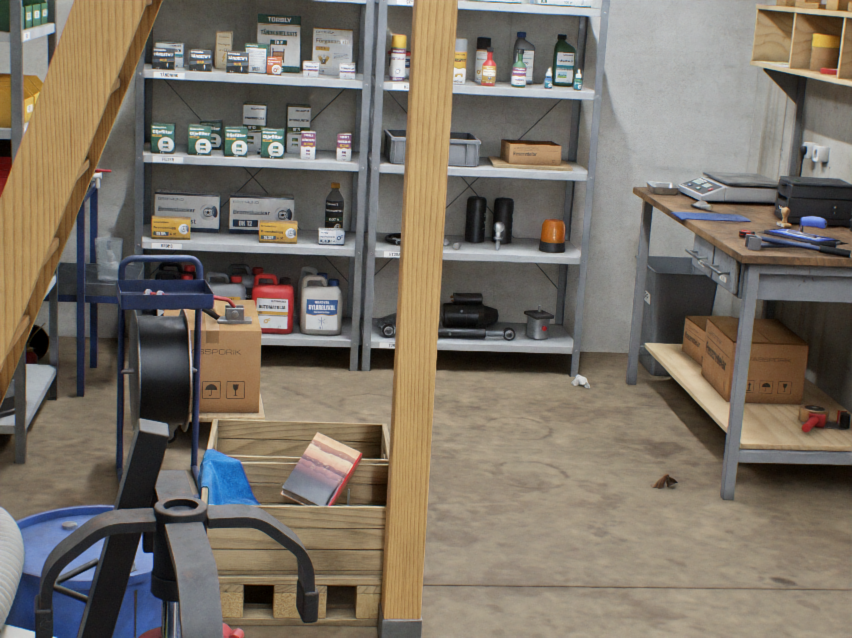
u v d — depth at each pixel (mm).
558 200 6890
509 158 6469
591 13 6238
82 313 5819
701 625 4125
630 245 6981
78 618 2824
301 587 1392
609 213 6932
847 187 5559
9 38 4750
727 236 5246
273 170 6717
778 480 5387
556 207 6898
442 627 4015
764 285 5010
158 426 1398
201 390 5357
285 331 6507
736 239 5194
